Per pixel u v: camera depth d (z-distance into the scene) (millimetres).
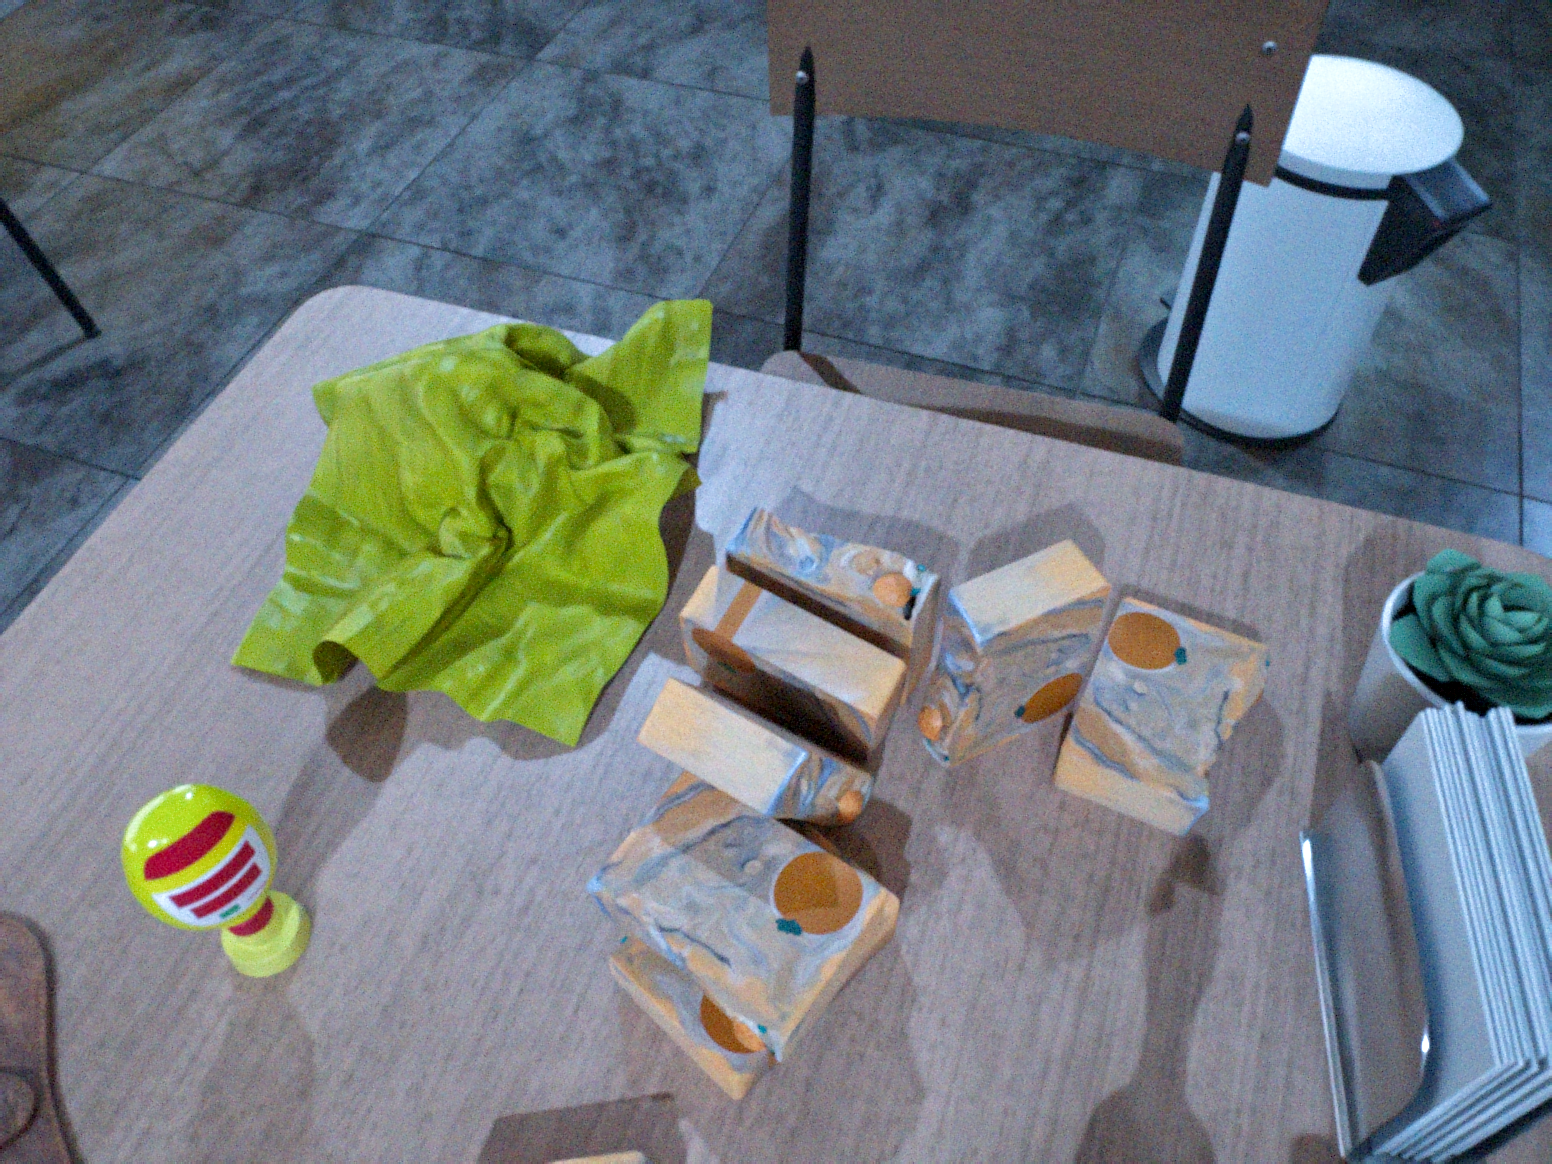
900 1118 429
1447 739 403
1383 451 1666
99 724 539
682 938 418
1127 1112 428
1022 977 459
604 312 1888
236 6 2561
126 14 2557
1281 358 1558
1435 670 458
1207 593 571
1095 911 475
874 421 647
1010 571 467
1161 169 2097
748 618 485
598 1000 458
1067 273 1922
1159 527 597
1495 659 452
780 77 978
